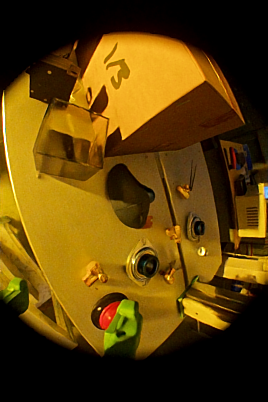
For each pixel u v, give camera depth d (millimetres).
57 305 499
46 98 177
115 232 242
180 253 367
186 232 373
